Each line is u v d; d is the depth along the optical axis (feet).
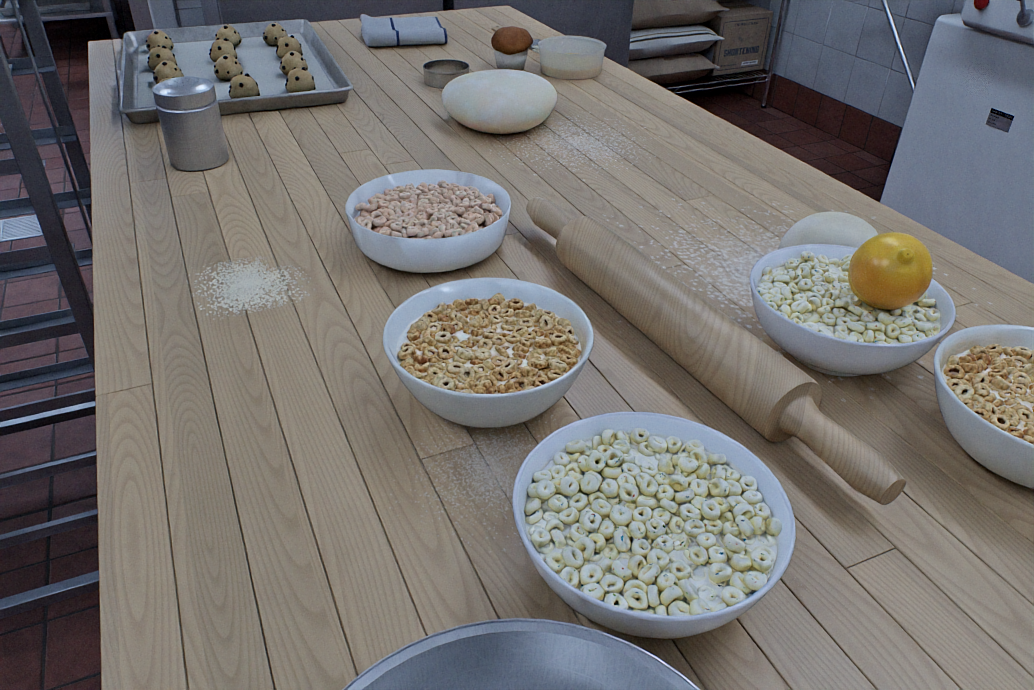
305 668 1.435
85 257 5.254
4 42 15.684
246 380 2.124
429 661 1.176
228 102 3.741
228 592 1.567
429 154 3.440
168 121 3.137
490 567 1.626
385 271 2.609
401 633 1.497
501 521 1.728
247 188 3.133
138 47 4.741
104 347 2.239
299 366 2.178
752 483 1.594
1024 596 1.587
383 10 8.718
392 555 1.649
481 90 3.535
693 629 1.331
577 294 2.506
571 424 1.684
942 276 2.629
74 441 6.257
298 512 1.742
